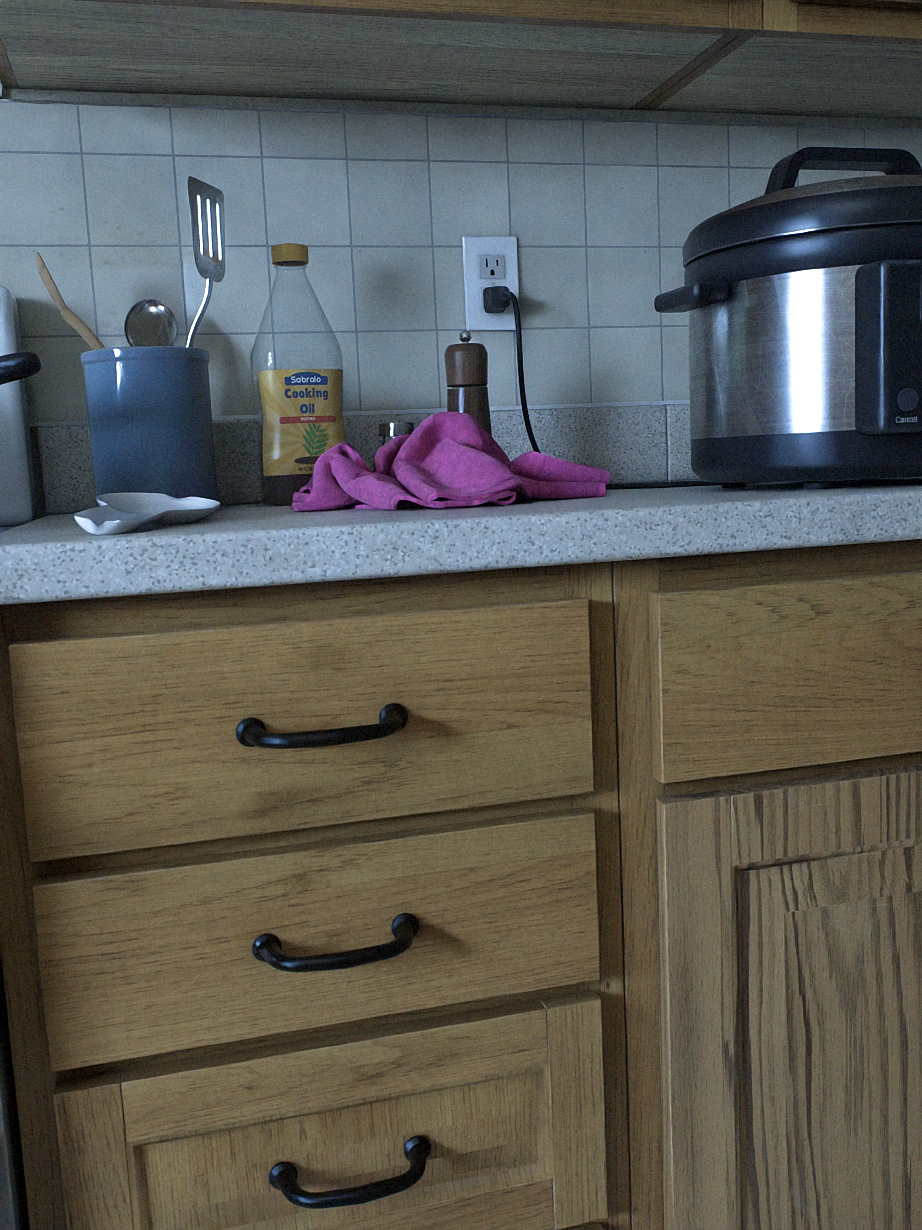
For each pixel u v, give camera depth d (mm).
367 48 1184
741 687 877
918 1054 962
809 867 921
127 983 782
